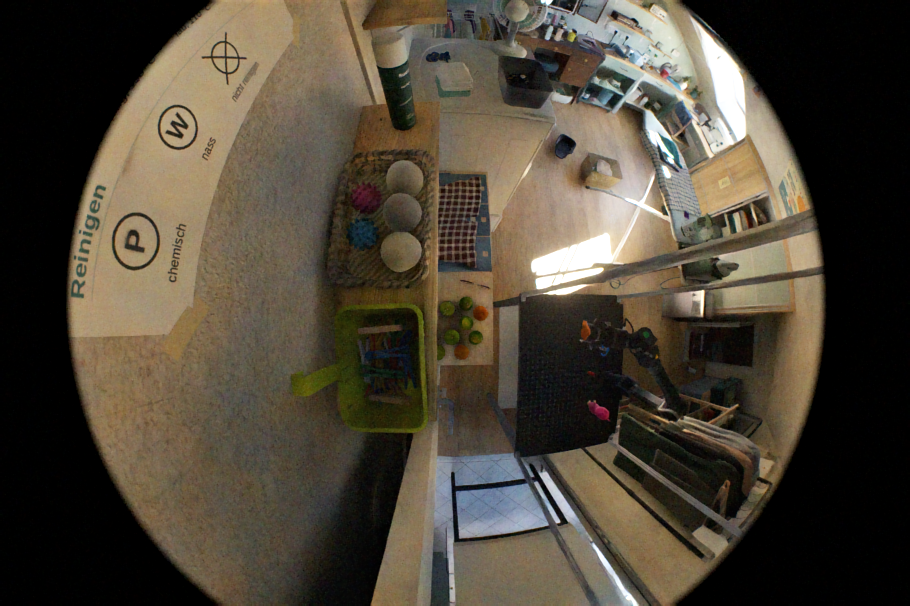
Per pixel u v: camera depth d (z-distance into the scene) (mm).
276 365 224
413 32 853
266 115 164
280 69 154
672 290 641
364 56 340
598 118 1964
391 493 687
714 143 1095
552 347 954
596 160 1781
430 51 633
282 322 240
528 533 931
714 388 1226
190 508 66
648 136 983
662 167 967
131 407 51
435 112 416
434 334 379
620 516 747
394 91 306
